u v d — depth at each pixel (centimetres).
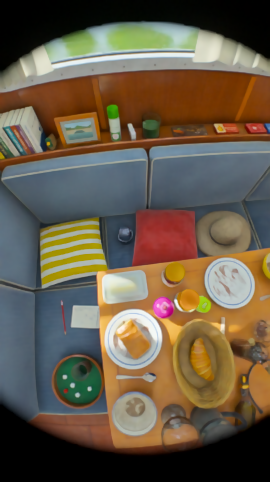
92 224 104.7
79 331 90.7
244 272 72.1
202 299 67.9
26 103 67.0
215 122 88.0
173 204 111.7
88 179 82.8
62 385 80.4
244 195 112.8
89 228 102.6
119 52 59.1
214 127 85.1
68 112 74.4
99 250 99.5
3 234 76.2
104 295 69.8
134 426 50.9
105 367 61.0
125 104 75.1
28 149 74.7
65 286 100.9
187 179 91.8
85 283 100.8
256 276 73.1
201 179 93.4
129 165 78.8
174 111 80.7
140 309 68.6
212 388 58.1
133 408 55.1
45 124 77.4
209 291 69.3
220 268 73.3
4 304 70.6
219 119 86.5
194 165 83.2
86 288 99.3
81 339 89.2
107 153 78.4
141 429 49.3
